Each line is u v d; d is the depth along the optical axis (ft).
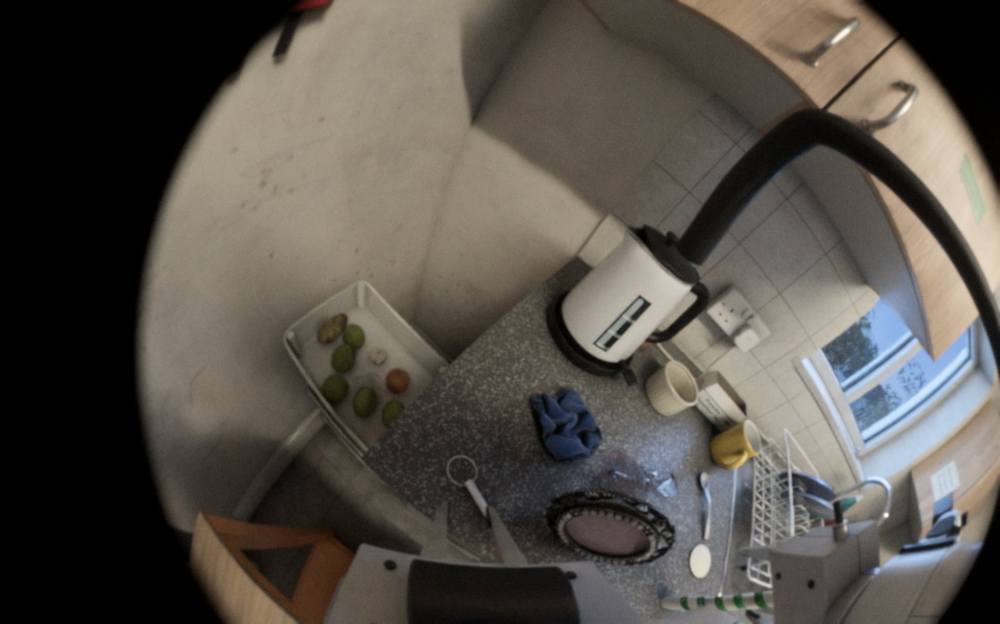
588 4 0.693
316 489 2.129
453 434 0.986
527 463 1.095
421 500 0.785
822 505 1.568
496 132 1.793
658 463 1.494
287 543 0.837
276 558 1.188
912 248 0.479
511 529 0.905
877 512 2.340
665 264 1.139
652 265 1.165
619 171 1.723
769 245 1.577
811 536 0.420
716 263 1.821
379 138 1.149
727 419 1.914
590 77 1.333
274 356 1.343
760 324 1.820
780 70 0.419
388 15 0.359
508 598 0.240
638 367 1.854
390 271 2.419
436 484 0.848
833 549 0.282
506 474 1.020
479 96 1.551
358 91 0.704
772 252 1.593
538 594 0.258
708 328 2.133
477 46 1.038
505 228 2.322
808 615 0.248
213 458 0.648
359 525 2.277
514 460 1.071
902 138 0.263
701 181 1.534
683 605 0.888
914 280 0.545
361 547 0.274
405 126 1.254
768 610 1.230
